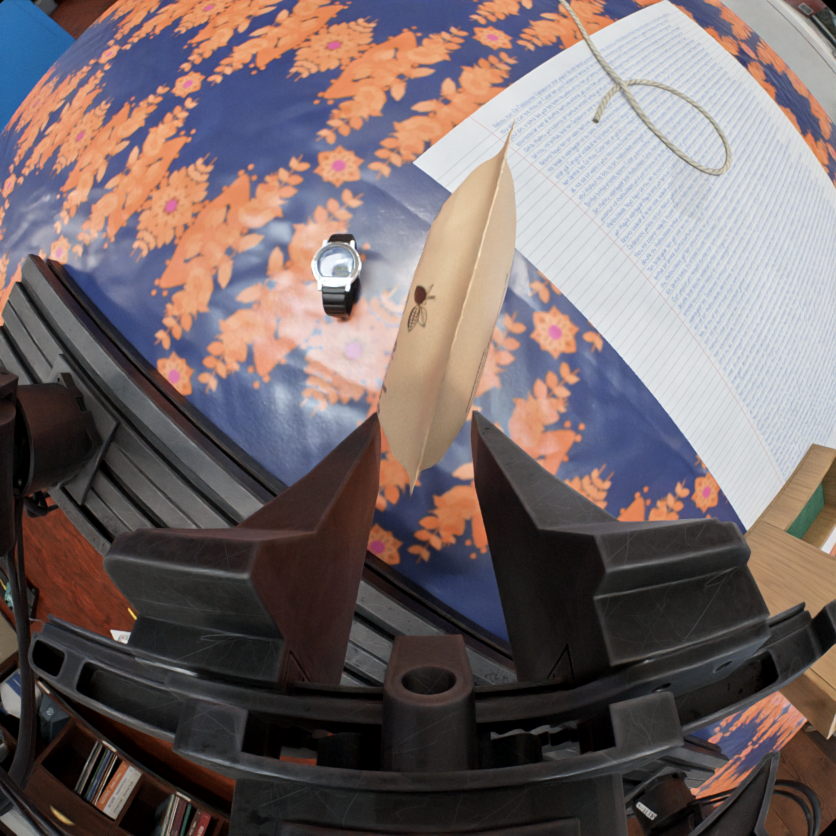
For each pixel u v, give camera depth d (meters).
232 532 0.063
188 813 0.852
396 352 0.102
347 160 0.235
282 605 0.058
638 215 0.239
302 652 0.065
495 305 0.098
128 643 0.053
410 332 0.096
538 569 0.073
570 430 0.254
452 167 0.236
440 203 0.239
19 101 0.404
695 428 0.255
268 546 0.055
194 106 0.226
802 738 0.513
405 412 0.093
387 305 0.245
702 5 0.203
